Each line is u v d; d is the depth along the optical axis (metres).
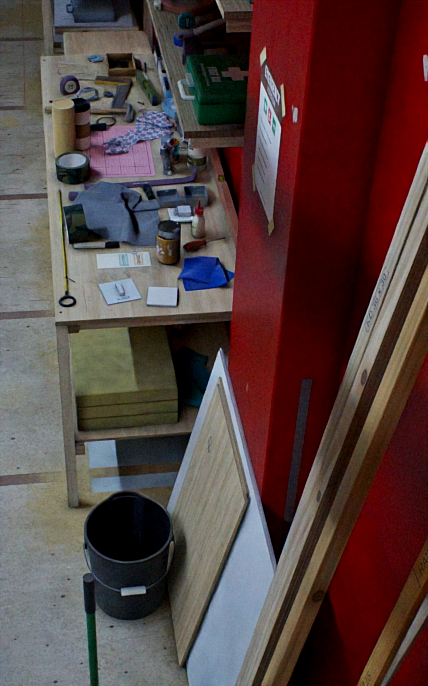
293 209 1.967
